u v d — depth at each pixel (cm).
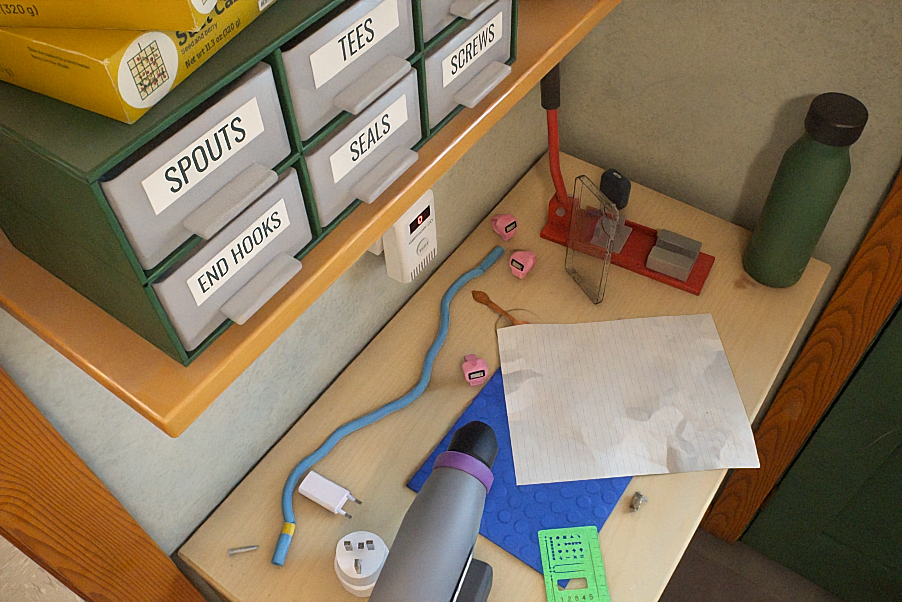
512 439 88.5
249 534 82.9
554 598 77.6
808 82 90.7
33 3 30.5
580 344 96.8
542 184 115.2
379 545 77.3
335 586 79.1
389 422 91.0
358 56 41.3
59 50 30.6
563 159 118.5
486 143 102.0
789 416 130.2
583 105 114.0
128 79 31.1
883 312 104.3
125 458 68.9
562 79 113.1
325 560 80.9
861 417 122.5
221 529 83.4
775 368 93.6
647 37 99.8
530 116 110.0
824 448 132.9
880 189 94.3
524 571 79.4
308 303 45.3
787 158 88.9
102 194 31.3
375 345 98.0
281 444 89.6
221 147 35.9
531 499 84.0
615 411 90.4
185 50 33.4
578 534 81.2
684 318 98.6
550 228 108.1
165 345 40.2
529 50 57.8
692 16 94.0
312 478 85.2
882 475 129.7
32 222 40.0
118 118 32.2
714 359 94.6
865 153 92.4
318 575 79.9
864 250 99.6
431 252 88.6
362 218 47.4
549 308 100.6
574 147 120.8
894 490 130.3
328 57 39.3
